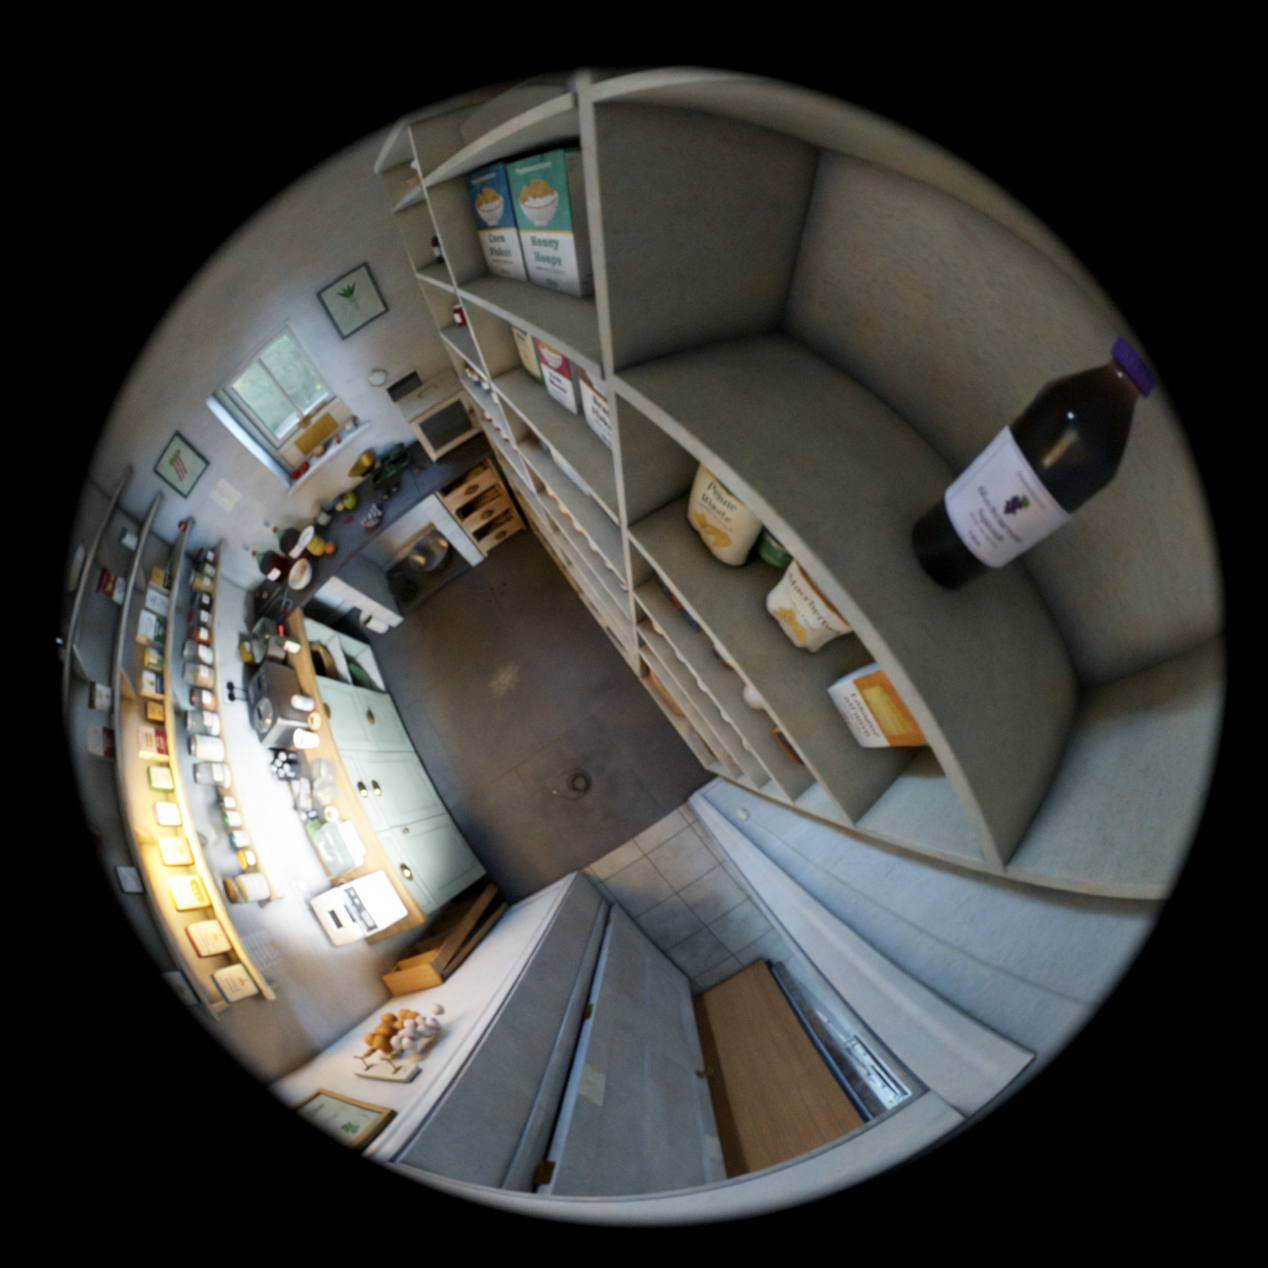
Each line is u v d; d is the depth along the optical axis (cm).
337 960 76.0
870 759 51.3
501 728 219.2
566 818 204.5
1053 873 11.4
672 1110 48.1
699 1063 86.2
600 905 176.2
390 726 195.0
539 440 98.7
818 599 43.9
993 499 15.2
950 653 23.2
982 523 17.0
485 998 70.5
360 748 152.0
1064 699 21.5
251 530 123.6
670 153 8.1
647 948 167.7
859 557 25.4
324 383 108.2
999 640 23.5
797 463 27.9
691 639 86.1
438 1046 42.6
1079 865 8.9
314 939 73.8
